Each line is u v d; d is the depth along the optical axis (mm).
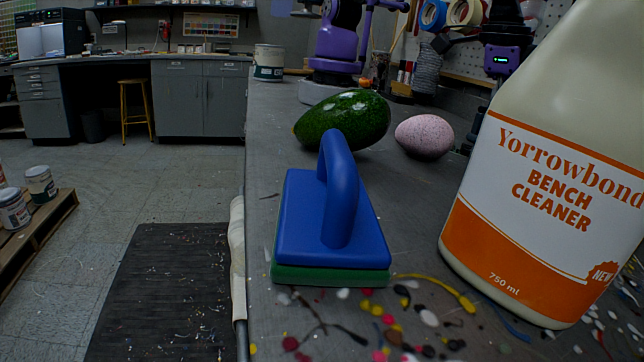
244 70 2294
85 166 1822
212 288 1060
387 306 124
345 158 128
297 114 464
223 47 2627
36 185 1074
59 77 1810
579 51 80
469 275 136
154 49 2429
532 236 105
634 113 66
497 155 117
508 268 116
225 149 2507
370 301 126
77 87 2125
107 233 1226
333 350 100
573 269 91
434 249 169
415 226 192
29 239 903
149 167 1976
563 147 89
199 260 1192
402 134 319
